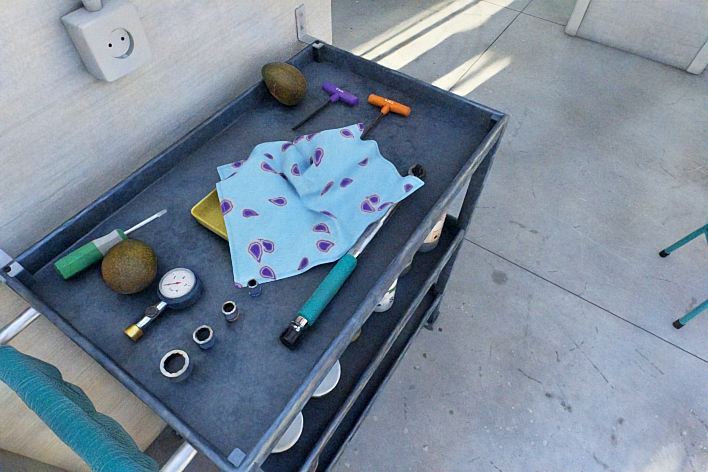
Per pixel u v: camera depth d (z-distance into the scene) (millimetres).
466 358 1466
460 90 2343
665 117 2229
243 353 599
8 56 548
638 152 2073
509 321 1548
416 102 929
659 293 1622
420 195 773
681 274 1673
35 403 533
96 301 643
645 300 1604
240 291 656
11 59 552
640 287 1637
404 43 2611
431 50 2570
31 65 574
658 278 1661
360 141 778
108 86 675
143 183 764
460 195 1898
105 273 601
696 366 1459
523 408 1373
